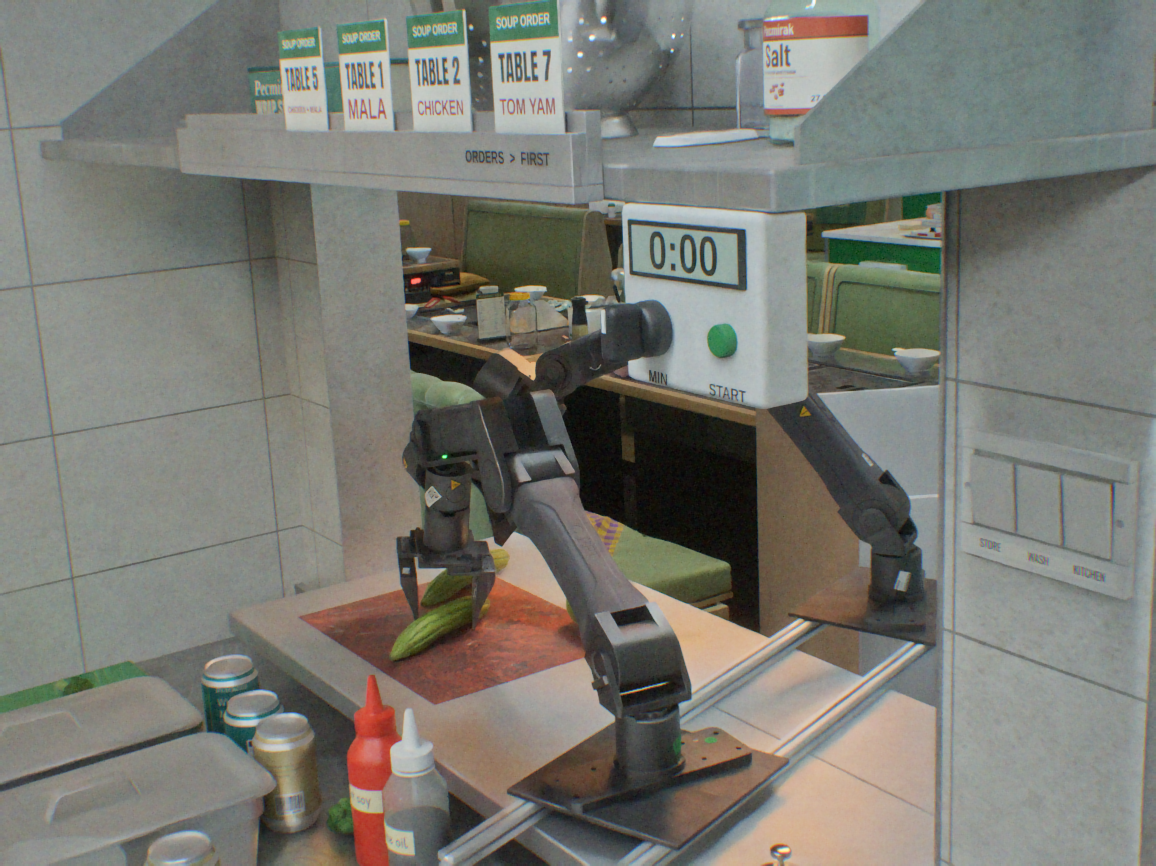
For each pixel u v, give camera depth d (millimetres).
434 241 8577
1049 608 1059
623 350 810
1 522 1932
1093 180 966
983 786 1143
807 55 896
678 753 1396
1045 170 856
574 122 849
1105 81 887
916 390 3568
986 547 1084
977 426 1084
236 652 2081
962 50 811
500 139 898
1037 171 852
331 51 1836
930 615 1777
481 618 1912
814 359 4450
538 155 867
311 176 1128
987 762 1135
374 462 2072
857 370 4253
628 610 1416
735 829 1357
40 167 1884
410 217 8461
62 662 2011
